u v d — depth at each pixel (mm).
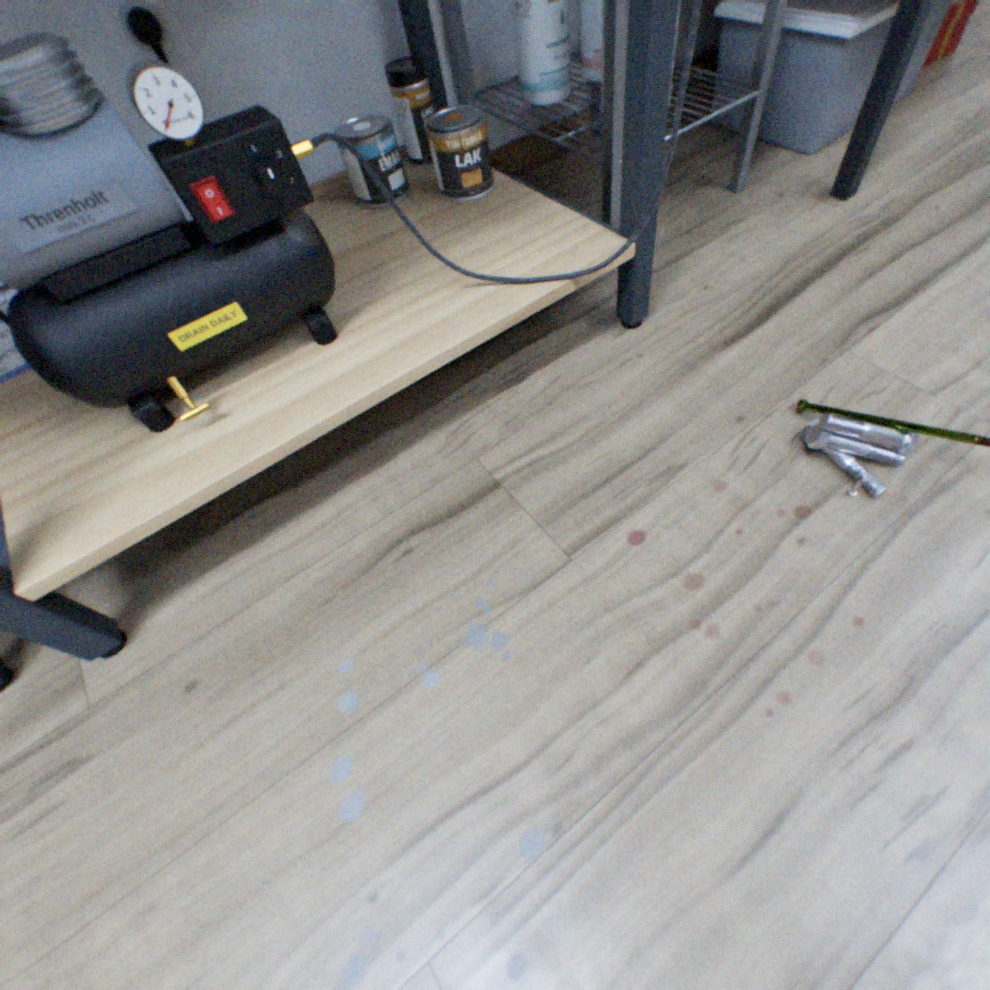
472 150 712
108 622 553
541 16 787
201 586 600
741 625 507
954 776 419
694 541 565
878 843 400
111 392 497
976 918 369
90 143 401
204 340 516
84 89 389
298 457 699
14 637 587
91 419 574
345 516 635
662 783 438
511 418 698
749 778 433
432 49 814
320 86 817
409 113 782
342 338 609
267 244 509
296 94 805
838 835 405
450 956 389
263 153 450
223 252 496
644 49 500
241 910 419
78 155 399
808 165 988
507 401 716
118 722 519
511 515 610
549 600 544
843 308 751
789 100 976
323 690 515
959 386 646
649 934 384
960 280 757
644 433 658
